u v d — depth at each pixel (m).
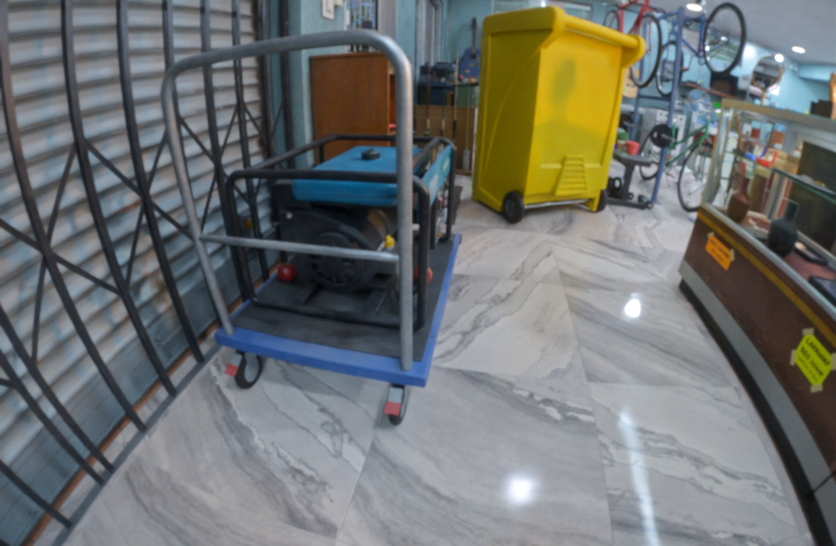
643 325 1.270
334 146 1.507
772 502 0.530
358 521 0.654
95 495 0.565
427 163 1.183
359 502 0.697
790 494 0.525
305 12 1.209
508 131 2.057
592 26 1.540
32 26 0.390
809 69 3.265
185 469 0.708
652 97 2.754
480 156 2.342
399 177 0.573
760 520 0.501
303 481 0.733
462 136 3.134
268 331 0.921
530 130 1.874
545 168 2.010
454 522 0.657
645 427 0.846
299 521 0.640
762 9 2.408
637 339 1.196
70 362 0.652
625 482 0.704
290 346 0.878
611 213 2.458
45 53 0.454
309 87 1.388
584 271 1.659
